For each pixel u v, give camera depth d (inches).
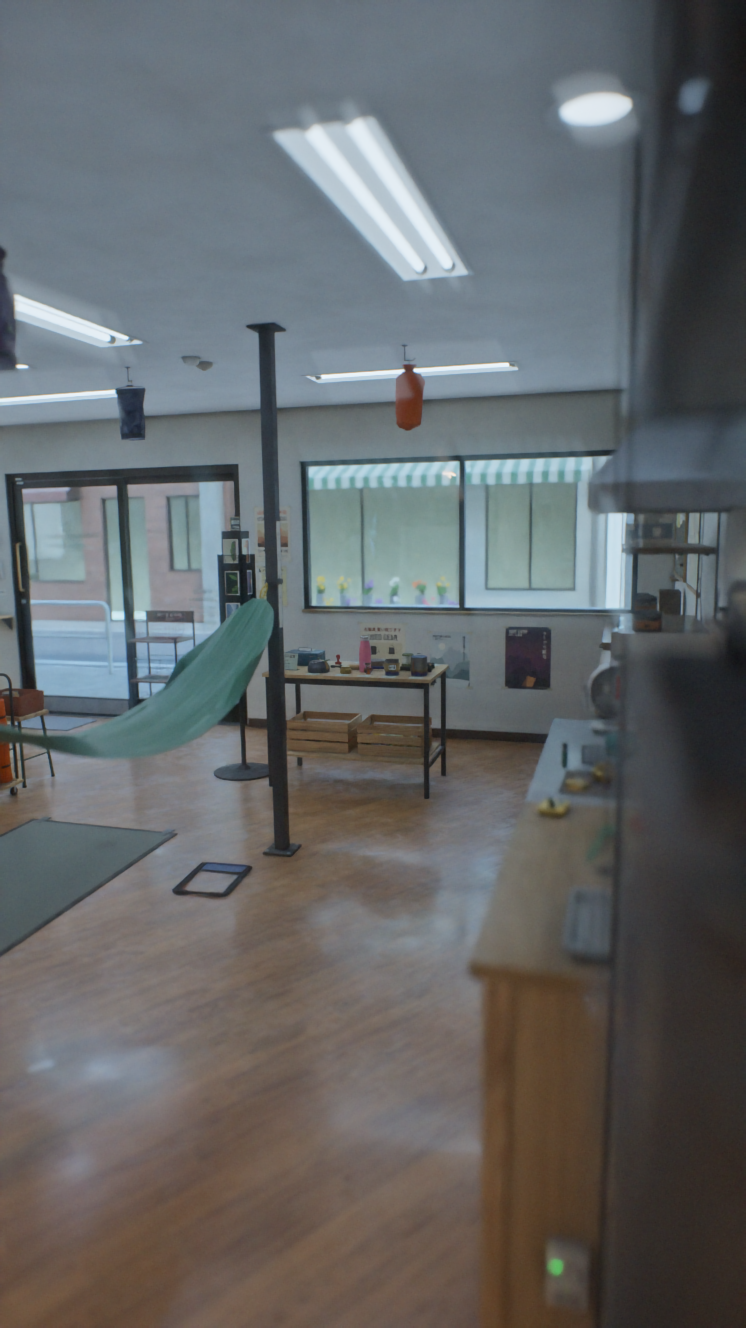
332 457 251.05
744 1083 8.96
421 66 65.91
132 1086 95.45
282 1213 77.15
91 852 165.89
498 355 179.64
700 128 10.12
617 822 4.86
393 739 201.46
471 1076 96.53
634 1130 5.22
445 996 113.37
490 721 249.57
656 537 4.63
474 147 80.43
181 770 222.97
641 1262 6.77
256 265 115.95
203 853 165.22
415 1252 72.68
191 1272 70.87
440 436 241.19
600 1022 5.09
